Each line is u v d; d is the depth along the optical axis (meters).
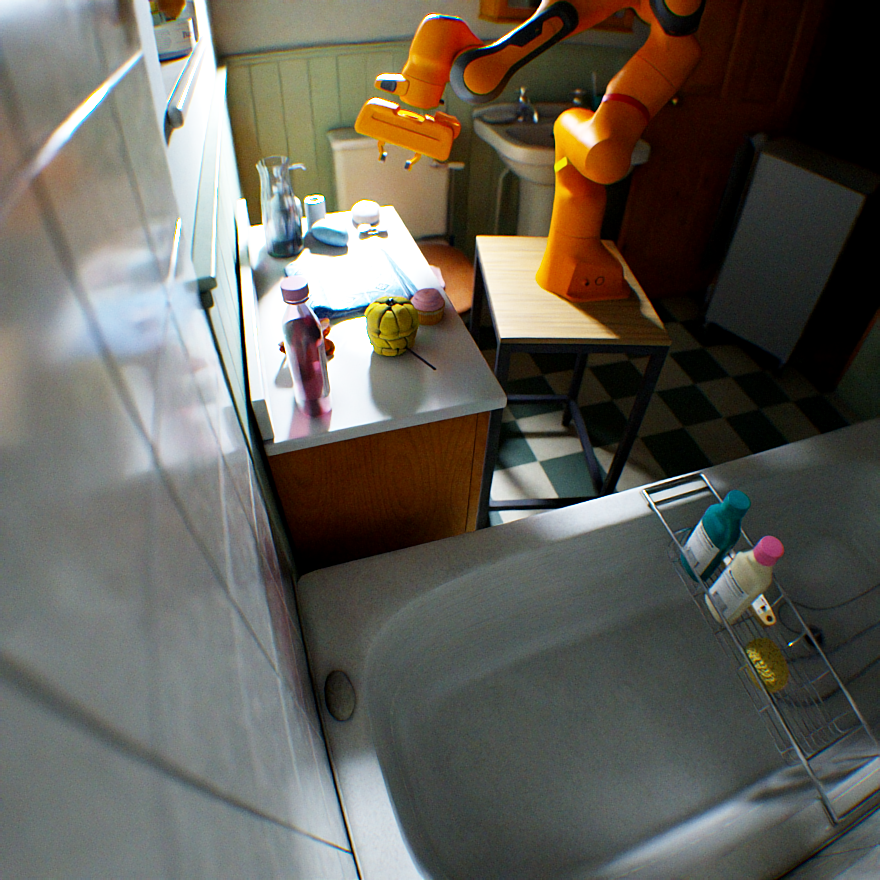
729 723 1.117
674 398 2.067
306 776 0.479
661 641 1.258
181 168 0.548
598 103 1.815
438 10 1.536
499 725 1.128
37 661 0.114
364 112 0.990
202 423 0.413
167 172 0.409
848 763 0.780
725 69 1.721
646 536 1.069
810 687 1.162
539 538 0.967
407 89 0.940
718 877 0.597
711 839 0.778
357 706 0.766
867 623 1.196
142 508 0.228
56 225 0.171
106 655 0.155
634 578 1.195
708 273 2.516
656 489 1.039
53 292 0.165
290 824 0.343
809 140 3.156
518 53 0.834
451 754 1.085
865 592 1.190
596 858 0.935
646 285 2.436
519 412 1.984
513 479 1.780
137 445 0.239
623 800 1.017
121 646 0.169
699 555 0.925
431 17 0.853
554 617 1.193
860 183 1.592
